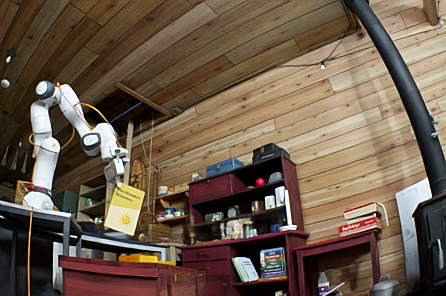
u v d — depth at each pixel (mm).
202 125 3211
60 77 2588
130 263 779
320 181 2243
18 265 1774
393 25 1988
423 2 1665
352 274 1763
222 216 2580
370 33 1644
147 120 3593
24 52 2164
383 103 2072
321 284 1776
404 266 1512
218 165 2672
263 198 2519
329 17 2077
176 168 3381
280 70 2668
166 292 805
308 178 2324
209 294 2017
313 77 2505
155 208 3369
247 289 2089
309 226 2159
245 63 2636
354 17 2188
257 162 2340
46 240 2049
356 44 2230
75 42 2198
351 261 1814
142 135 3722
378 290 1070
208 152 3153
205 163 3122
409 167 1761
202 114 3194
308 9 2020
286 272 1760
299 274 1696
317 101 2519
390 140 1941
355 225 1557
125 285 760
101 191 3843
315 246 1719
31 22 1872
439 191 1050
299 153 2461
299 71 2569
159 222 3049
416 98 1285
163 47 2392
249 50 2478
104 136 1273
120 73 2652
